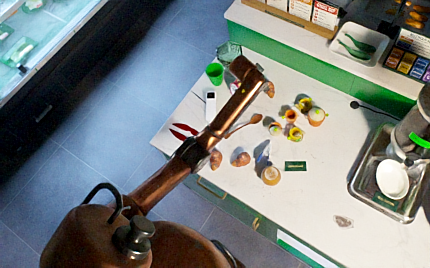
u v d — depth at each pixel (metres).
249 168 1.532
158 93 2.737
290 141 1.570
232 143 1.593
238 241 2.182
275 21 1.632
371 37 1.528
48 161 2.563
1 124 2.296
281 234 1.938
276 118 1.628
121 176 2.454
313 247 1.457
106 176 2.465
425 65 1.413
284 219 1.420
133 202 1.113
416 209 1.347
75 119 2.704
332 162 1.508
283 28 1.609
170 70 2.825
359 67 1.475
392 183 1.378
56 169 2.528
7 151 2.454
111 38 2.821
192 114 1.682
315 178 1.484
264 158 1.546
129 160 2.503
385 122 1.522
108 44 2.831
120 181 2.438
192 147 1.250
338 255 1.341
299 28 1.600
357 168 1.482
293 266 2.088
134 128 2.617
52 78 2.506
